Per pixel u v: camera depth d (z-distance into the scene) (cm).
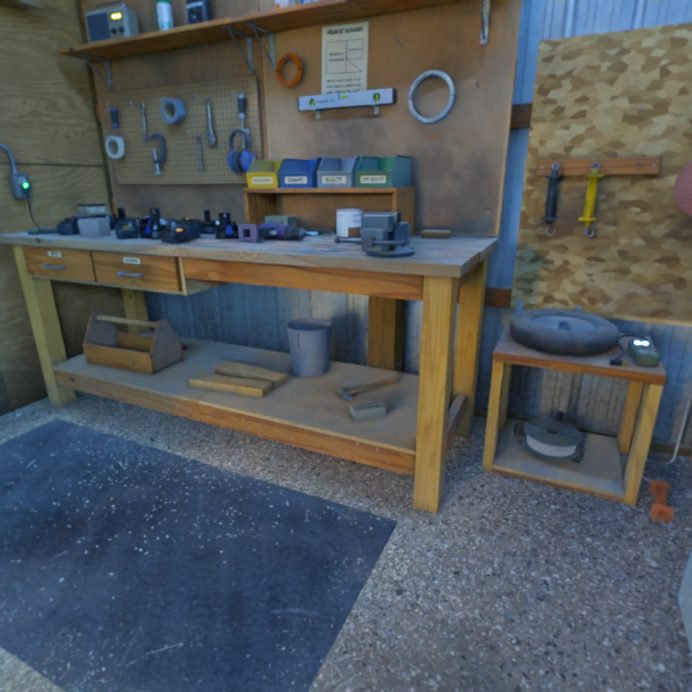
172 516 167.5
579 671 113.8
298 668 114.8
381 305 224.1
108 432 225.0
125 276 195.8
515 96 190.4
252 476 190.4
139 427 229.1
